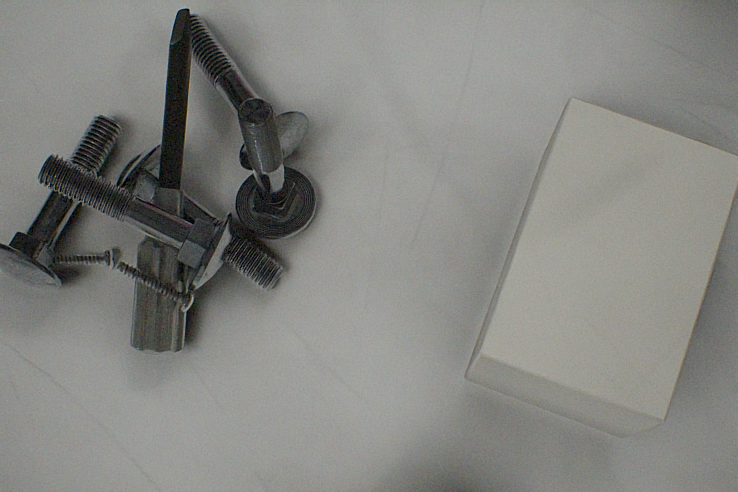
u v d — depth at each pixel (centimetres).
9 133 43.9
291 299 42.5
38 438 41.3
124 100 44.3
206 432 41.3
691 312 36.4
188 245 39.3
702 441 41.4
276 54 44.7
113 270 42.7
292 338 42.2
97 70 44.5
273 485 40.9
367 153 43.8
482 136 44.0
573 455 41.2
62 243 42.9
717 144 44.0
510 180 43.6
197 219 39.9
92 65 44.6
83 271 42.7
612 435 41.4
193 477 41.0
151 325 40.2
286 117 41.3
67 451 41.2
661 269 36.7
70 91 44.3
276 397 41.7
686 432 41.4
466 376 41.2
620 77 44.6
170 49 40.6
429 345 42.1
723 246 43.0
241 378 41.8
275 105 44.2
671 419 41.5
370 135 44.0
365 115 44.2
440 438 41.3
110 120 42.7
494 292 41.9
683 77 44.6
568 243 36.9
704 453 41.3
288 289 42.6
